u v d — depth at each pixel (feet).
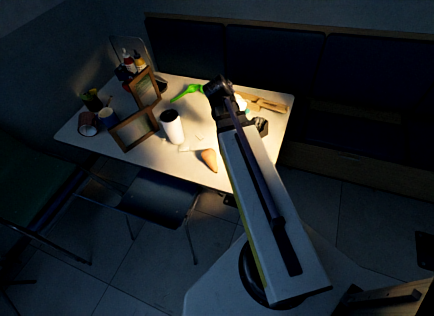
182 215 4.008
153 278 4.798
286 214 1.319
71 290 4.806
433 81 4.183
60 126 5.532
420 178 4.524
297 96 5.686
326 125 4.873
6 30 4.125
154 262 4.983
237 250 1.713
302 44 4.518
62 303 4.679
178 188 4.333
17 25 4.256
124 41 6.364
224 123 1.824
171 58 5.947
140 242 5.266
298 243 1.221
